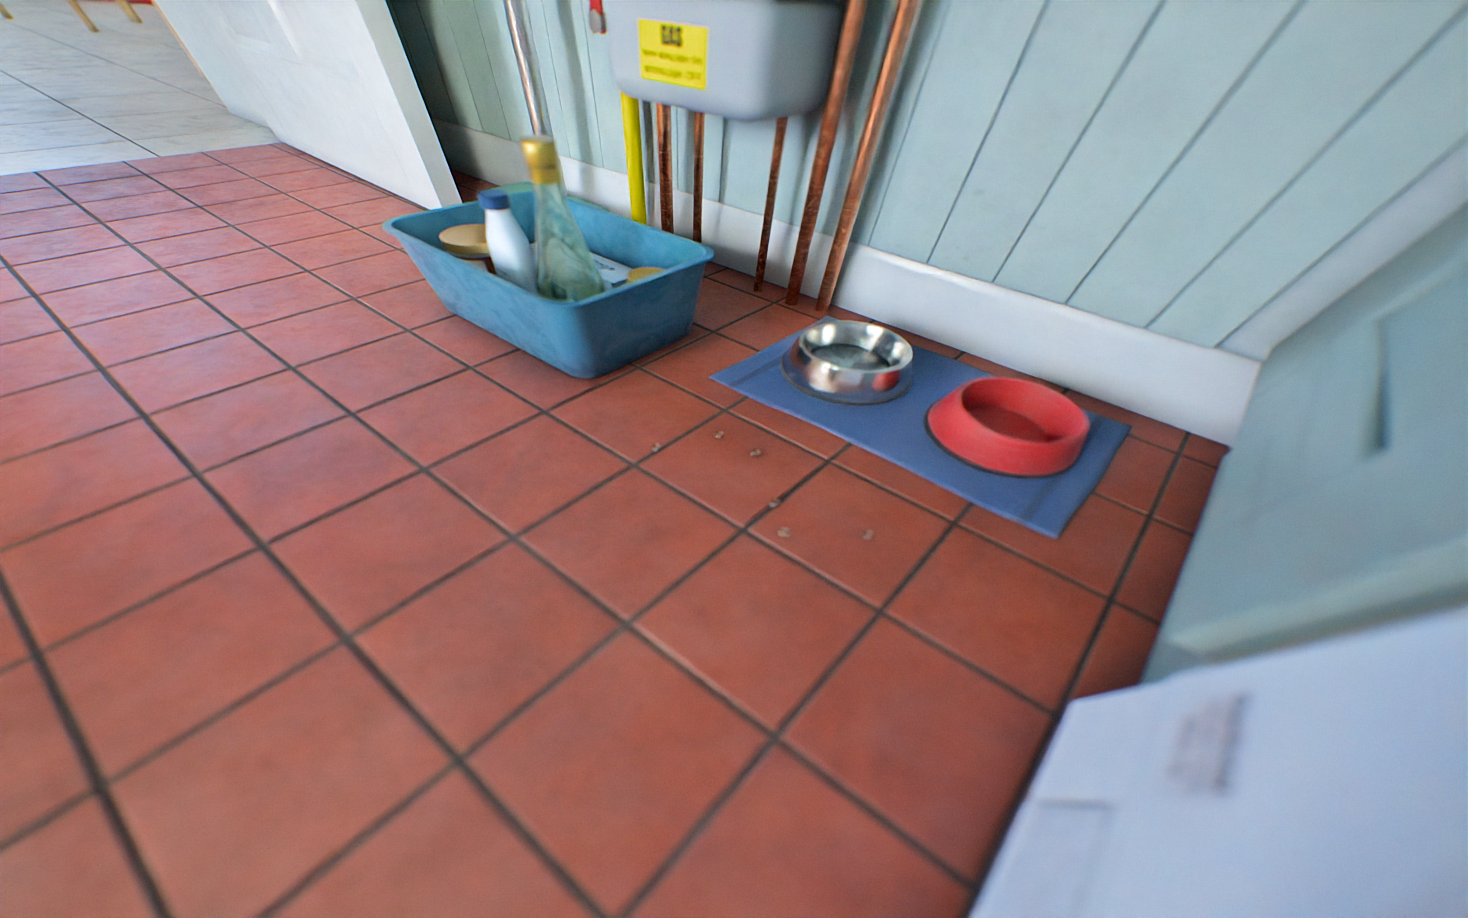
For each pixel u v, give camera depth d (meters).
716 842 0.324
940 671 0.412
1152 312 0.596
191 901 0.292
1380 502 0.237
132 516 0.478
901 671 0.410
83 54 2.087
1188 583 0.325
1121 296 0.604
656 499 0.527
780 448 0.594
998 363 0.751
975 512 0.538
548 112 0.863
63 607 0.412
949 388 0.696
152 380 0.622
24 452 0.528
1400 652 0.198
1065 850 0.271
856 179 0.654
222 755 0.344
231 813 0.322
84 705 0.361
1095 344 0.654
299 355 0.675
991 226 0.636
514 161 1.105
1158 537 0.526
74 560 0.442
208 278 0.810
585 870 0.311
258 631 0.406
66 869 0.299
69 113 1.449
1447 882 0.104
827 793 0.347
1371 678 0.200
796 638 0.426
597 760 0.354
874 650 0.422
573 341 0.596
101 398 0.594
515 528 0.492
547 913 0.296
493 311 0.659
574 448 0.576
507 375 0.667
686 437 0.599
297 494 0.507
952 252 0.686
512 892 0.302
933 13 0.533
